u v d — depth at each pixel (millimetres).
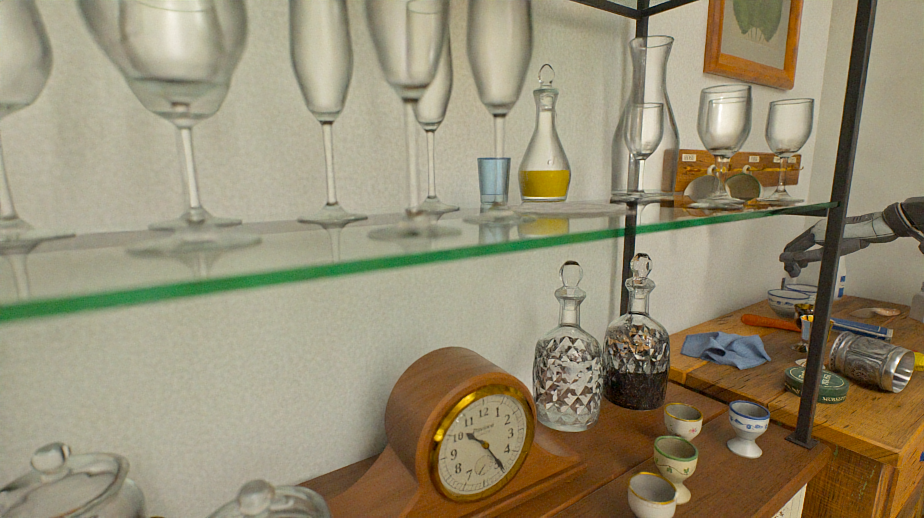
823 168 1337
